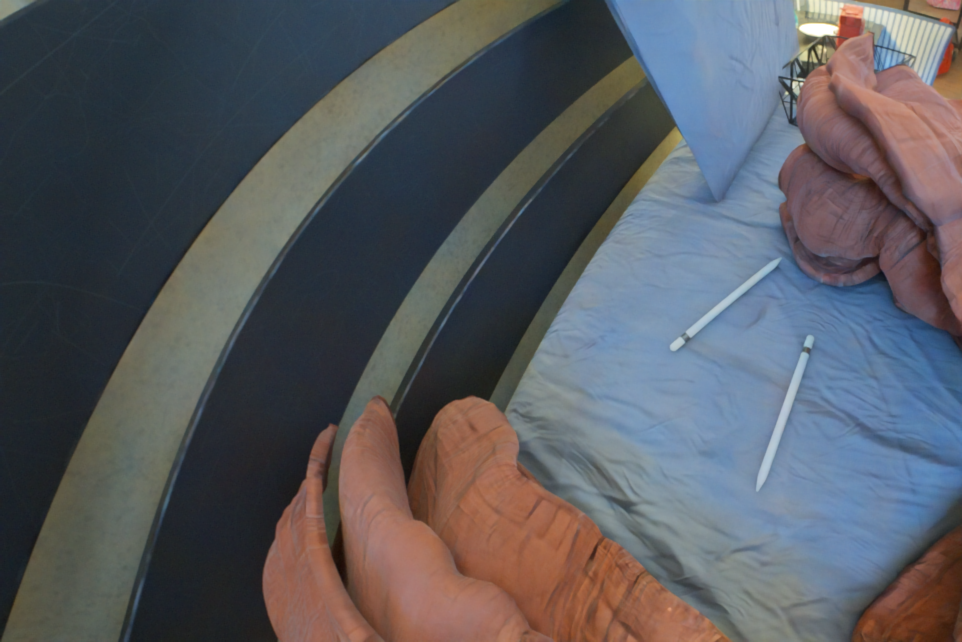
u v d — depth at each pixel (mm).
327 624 103
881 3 2357
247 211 123
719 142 425
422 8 142
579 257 630
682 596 316
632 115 471
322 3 78
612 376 397
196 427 85
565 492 350
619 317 425
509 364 538
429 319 366
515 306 402
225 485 105
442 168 241
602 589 243
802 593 317
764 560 329
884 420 378
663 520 342
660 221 482
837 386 392
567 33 290
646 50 295
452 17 216
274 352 140
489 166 291
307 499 126
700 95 361
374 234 202
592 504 347
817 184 352
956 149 209
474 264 331
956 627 238
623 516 343
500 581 203
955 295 236
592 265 462
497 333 386
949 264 241
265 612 124
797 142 550
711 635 226
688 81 340
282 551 116
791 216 412
